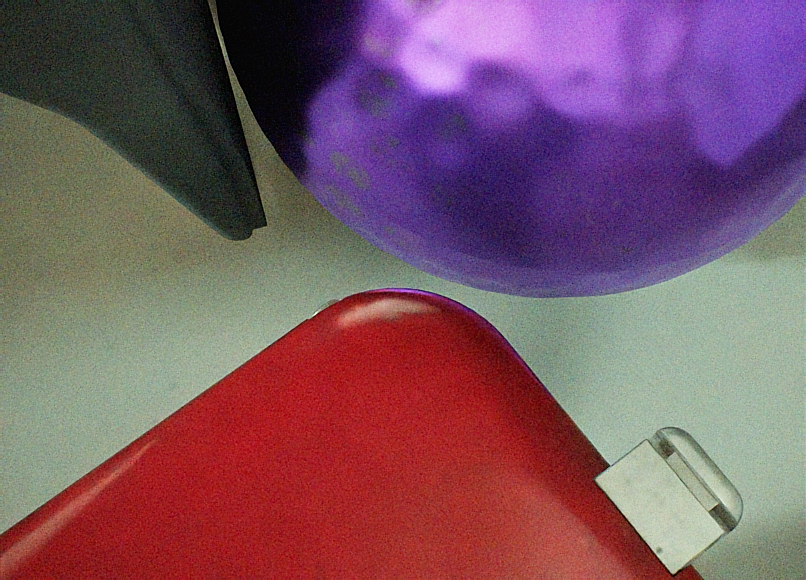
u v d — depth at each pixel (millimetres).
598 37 99
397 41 102
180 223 134
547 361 132
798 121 106
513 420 87
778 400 133
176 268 132
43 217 133
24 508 125
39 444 127
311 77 106
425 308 89
